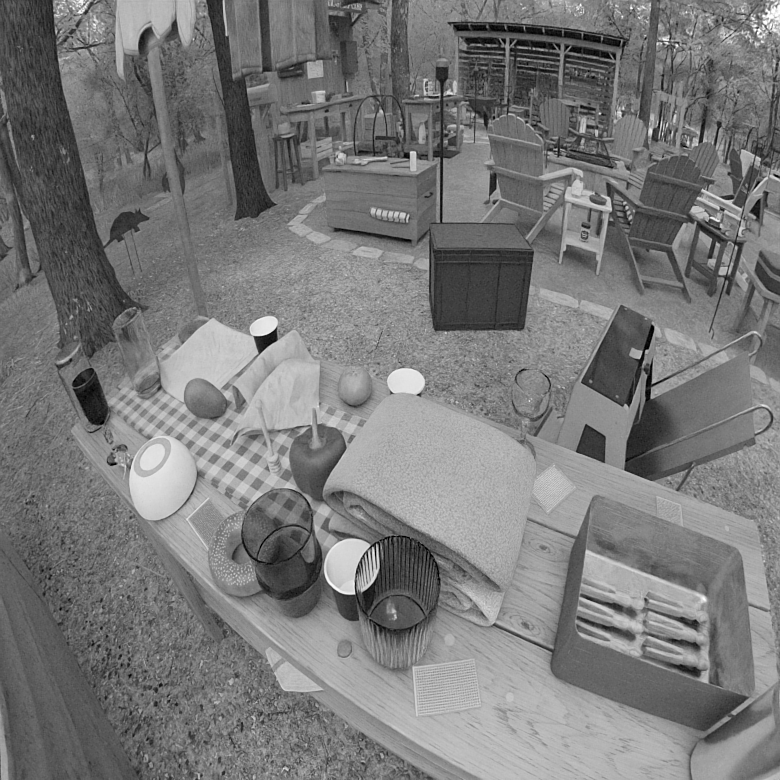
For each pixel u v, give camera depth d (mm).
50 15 1527
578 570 372
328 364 766
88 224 2259
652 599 392
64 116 1857
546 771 296
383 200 3195
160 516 518
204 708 986
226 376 750
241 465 590
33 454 1756
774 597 984
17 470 1667
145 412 692
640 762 280
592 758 295
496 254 2074
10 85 1482
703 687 252
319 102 5151
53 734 547
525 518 414
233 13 858
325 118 6142
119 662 1052
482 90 10487
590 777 283
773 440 1512
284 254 3349
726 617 319
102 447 634
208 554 454
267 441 548
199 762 876
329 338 2337
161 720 940
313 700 1021
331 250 3321
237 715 981
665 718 298
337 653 398
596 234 3510
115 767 728
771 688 191
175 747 895
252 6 822
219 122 4296
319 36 824
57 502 1521
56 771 482
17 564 1068
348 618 417
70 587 1224
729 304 2562
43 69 1588
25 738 446
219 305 2768
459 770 317
